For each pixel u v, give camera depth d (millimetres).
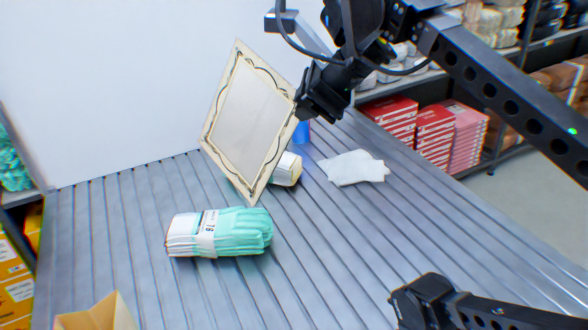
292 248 975
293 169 1137
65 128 1178
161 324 828
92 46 1100
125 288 913
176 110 1293
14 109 1098
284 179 1159
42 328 844
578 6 2089
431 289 602
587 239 2015
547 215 2172
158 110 1268
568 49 2993
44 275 965
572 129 342
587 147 330
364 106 1928
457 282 859
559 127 344
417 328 613
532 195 2313
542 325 439
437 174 1174
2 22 993
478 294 831
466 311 537
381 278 882
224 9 1198
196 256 978
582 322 419
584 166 359
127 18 1102
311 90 558
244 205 1142
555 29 2089
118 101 1202
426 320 591
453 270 885
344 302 838
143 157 1327
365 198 1128
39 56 1061
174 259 976
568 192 2311
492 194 2345
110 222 1126
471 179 2474
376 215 1049
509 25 1961
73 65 1104
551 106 359
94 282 950
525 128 372
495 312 498
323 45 572
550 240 2026
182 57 1216
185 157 1357
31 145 1163
